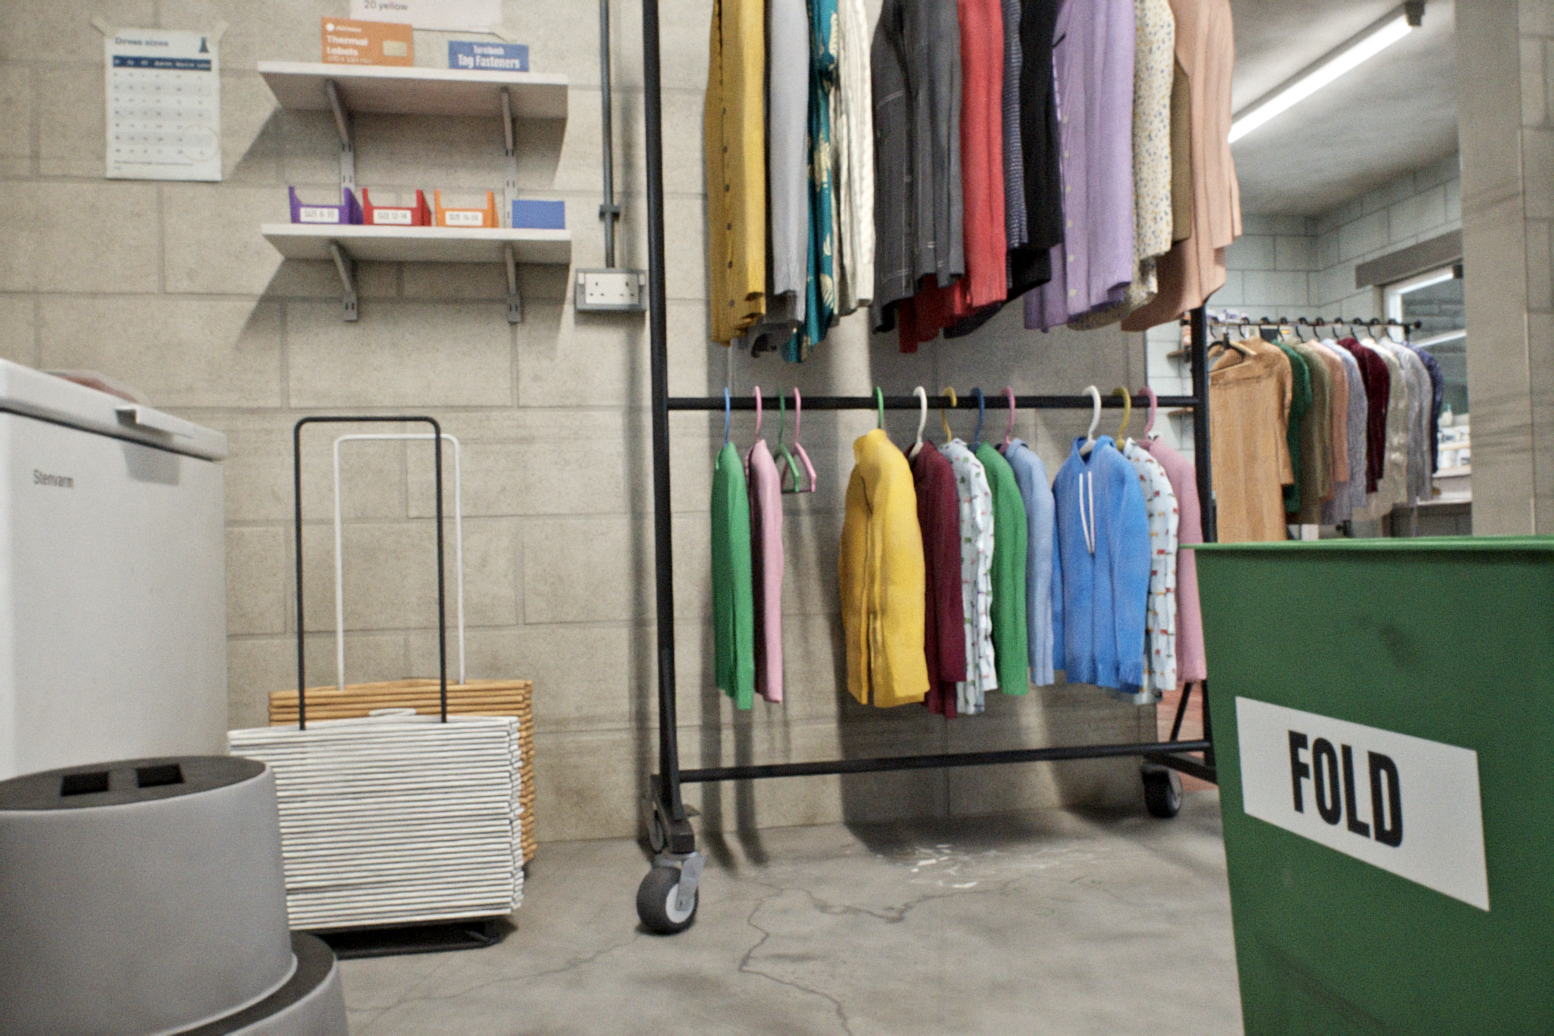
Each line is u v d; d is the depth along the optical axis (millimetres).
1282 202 7075
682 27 2482
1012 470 2064
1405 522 6682
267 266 2326
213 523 2134
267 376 2323
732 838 2424
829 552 2514
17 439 1387
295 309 2334
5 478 1361
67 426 1573
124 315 2279
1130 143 2020
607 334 2442
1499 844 673
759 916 1911
